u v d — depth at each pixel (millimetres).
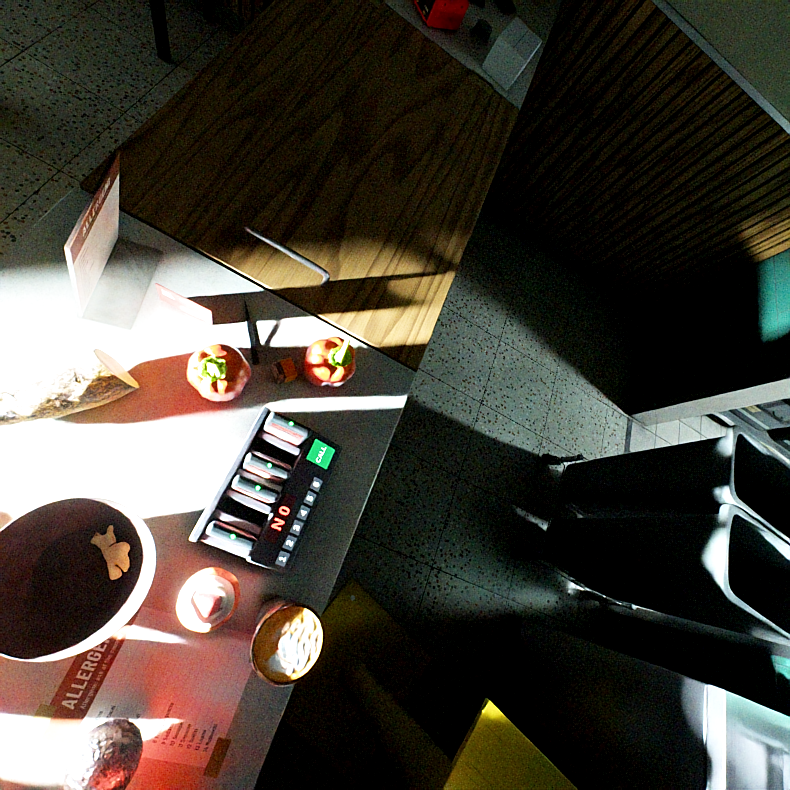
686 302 2424
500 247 2369
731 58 1490
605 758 1100
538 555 1725
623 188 2036
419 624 1589
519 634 1566
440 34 1134
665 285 2431
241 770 524
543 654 1428
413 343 810
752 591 1411
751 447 1342
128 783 449
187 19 1953
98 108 1660
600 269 2495
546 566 1757
